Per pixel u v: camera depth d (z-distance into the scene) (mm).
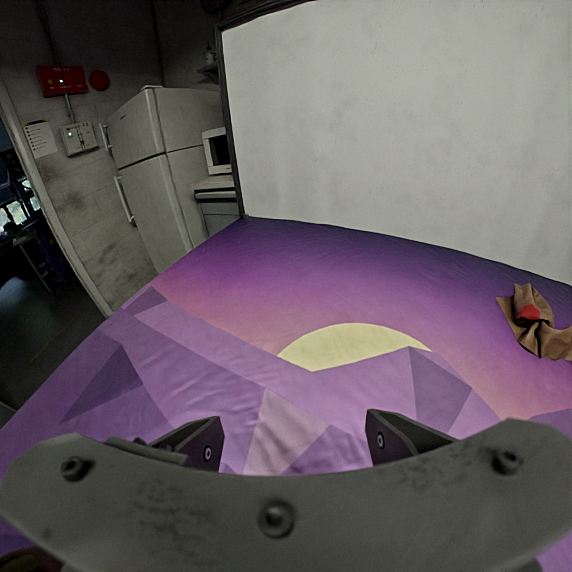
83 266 1046
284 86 518
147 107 689
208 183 930
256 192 825
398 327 384
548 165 293
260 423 268
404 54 326
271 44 425
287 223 814
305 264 576
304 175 700
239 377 329
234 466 219
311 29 359
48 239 1884
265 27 385
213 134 920
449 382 278
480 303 405
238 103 604
